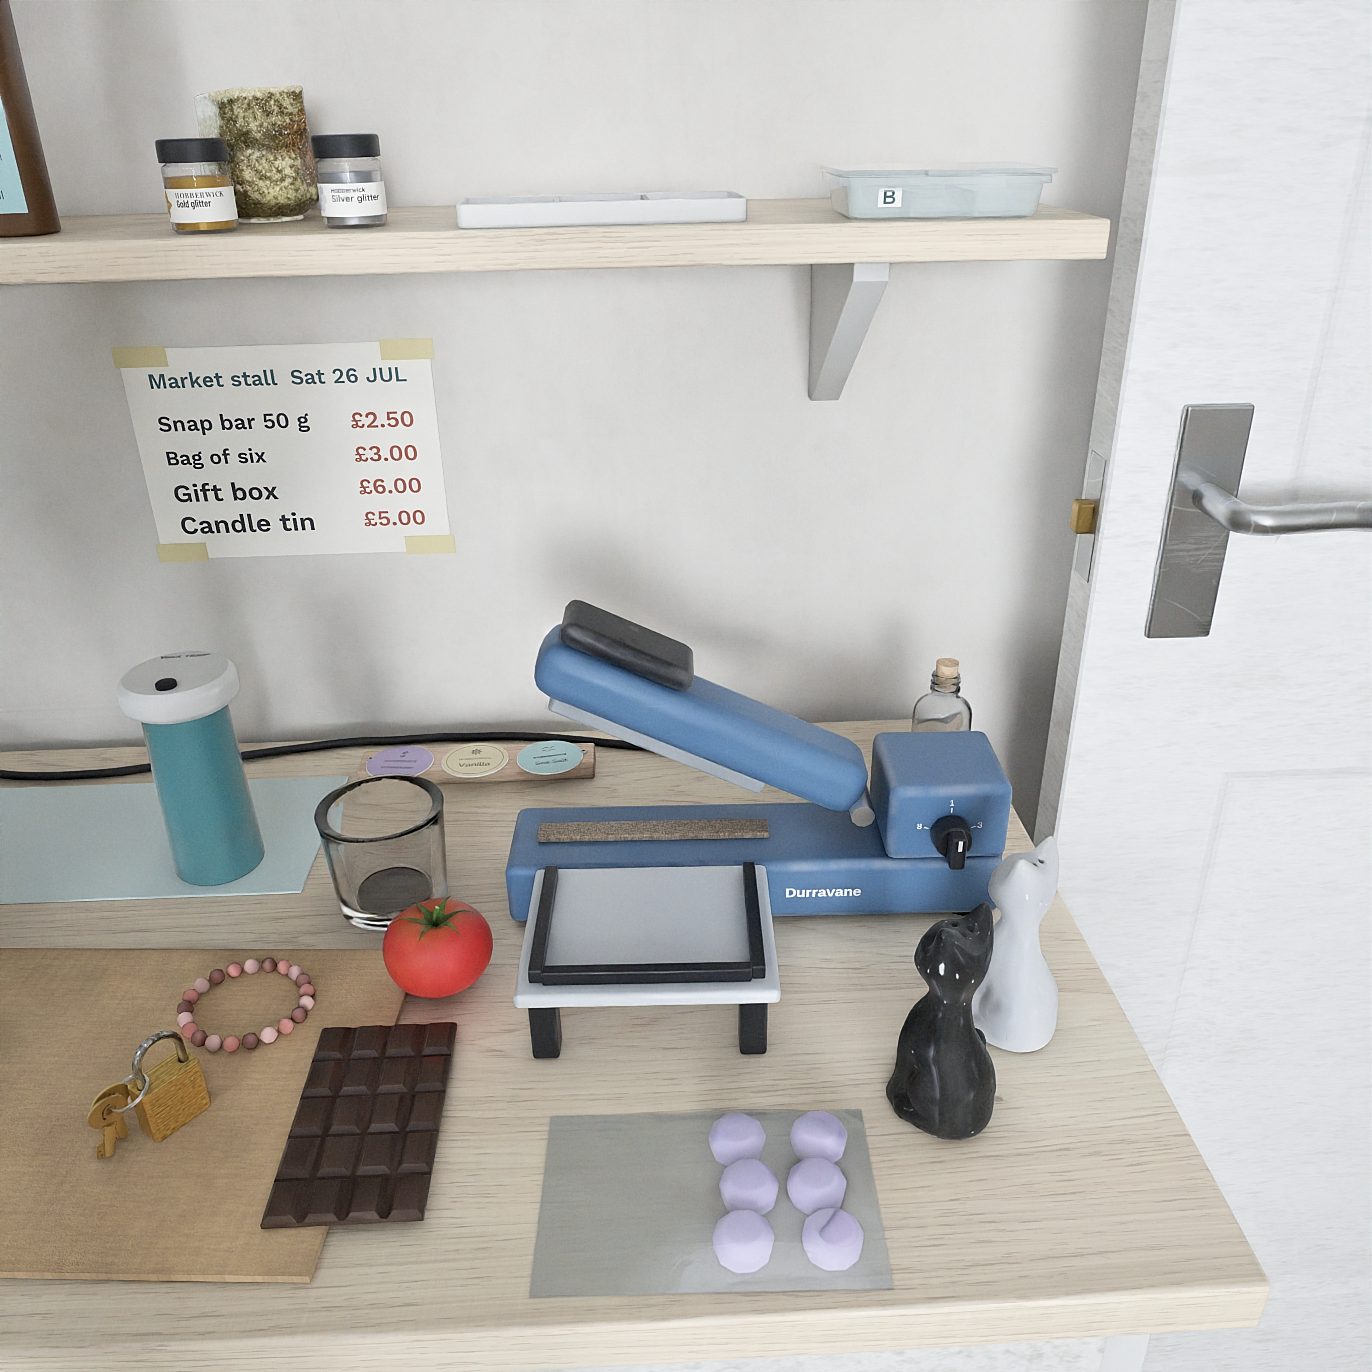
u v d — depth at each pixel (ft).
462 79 2.349
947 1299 1.539
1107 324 2.263
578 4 2.299
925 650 2.986
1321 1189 3.275
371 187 1.985
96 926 2.276
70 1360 1.495
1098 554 2.361
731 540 2.826
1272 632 2.457
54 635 2.850
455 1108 1.850
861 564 2.871
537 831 2.298
